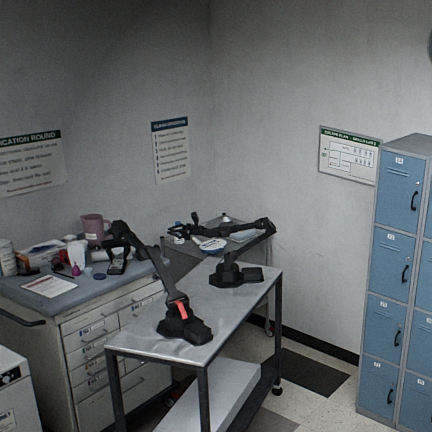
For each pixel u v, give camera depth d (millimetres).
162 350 2534
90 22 2975
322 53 3400
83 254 2889
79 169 3156
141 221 3648
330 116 3527
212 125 3967
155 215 3737
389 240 3100
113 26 3096
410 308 3200
